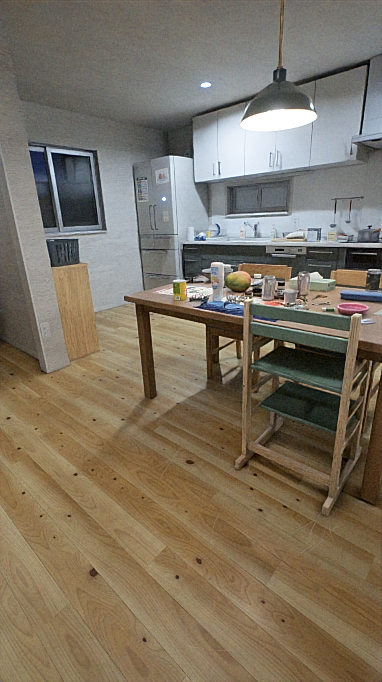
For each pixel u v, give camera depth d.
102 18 1.998
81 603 1.025
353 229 3.428
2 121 2.070
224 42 2.339
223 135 3.729
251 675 0.848
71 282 2.694
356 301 1.604
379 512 1.286
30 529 1.283
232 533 1.229
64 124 3.589
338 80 2.865
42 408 2.127
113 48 2.350
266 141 3.427
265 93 1.388
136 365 2.694
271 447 1.672
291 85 1.386
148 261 4.630
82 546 1.206
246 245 3.623
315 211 3.629
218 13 2.002
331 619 0.956
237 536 1.216
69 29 2.095
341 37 2.346
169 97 3.346
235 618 0.969
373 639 0.907
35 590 1.068
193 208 4.327
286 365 1.385
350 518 1.267
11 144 2.131
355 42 2.425
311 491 1.397
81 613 0.999
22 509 1.376
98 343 3.009
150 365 2.110
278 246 3.379
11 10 1.884
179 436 1.790
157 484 1.473
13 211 2.211
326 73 2.945
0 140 2.082
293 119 1.600
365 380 1.364
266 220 4.040
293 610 0.982
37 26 2.047
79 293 2.768
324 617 0.961
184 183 4.119
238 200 4.332
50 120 3.475
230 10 1.979
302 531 1.224
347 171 3.315
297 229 3.499
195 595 1.033
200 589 1.049
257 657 0.881
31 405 2.168
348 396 1.147
